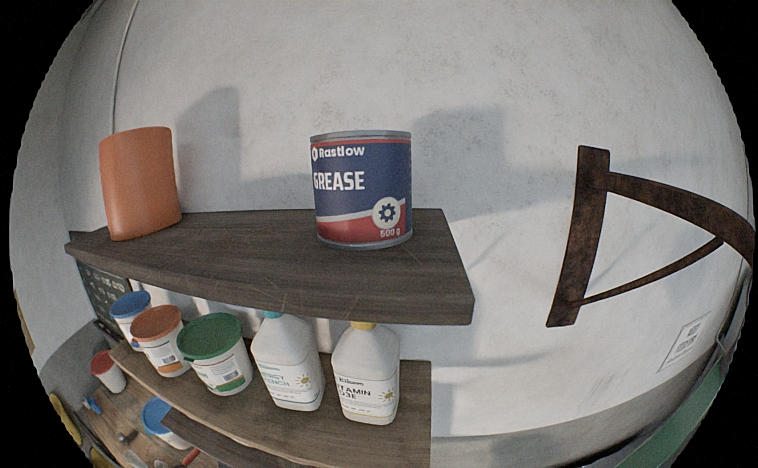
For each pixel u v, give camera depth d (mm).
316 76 336
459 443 576
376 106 341
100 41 309
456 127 335
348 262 195
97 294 689
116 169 232
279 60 332
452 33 289
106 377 664
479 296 411
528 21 259
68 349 536
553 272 379
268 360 309
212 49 332
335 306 154
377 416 317
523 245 373
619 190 240
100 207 515
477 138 335
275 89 349
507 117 318
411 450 281
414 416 342
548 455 594
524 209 356
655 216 309
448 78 314
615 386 449
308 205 403
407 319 150
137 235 275
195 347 332
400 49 308
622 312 380
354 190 203
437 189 367
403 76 322
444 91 321
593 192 320
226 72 346
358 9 292
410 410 354
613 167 306
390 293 150
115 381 721
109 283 609
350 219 211
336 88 339
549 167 329
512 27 268
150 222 290
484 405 503
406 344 464
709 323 325
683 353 377
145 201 279
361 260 198
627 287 227
